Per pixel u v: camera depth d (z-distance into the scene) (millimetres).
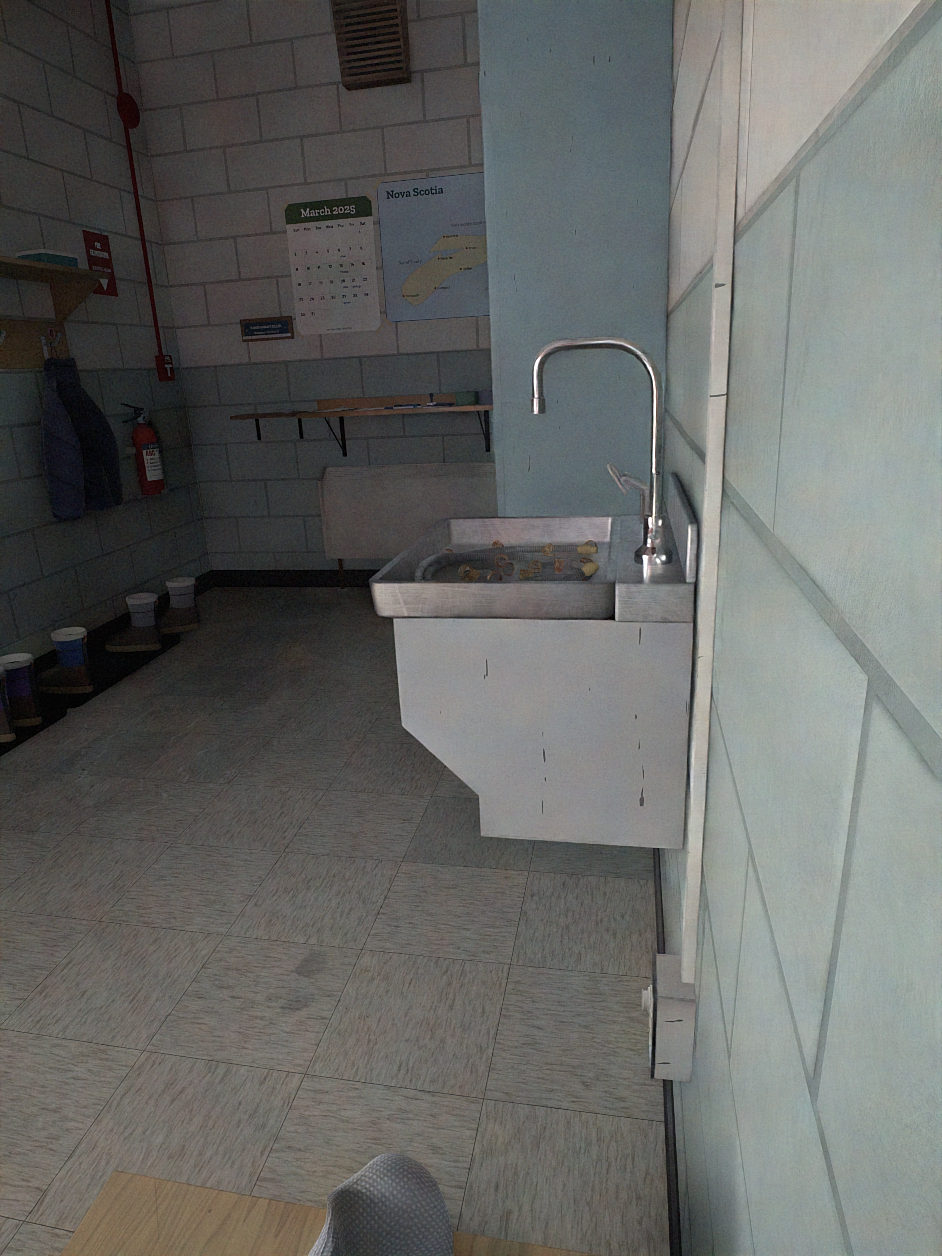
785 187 428
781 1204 385
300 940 1622
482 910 1685
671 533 1166
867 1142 256
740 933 551
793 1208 360
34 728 2648
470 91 3445
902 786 234
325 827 2029
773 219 459
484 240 3630
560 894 1723
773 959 427
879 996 249
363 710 2728
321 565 4325
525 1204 1079
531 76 1551
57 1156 1178
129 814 2137
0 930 1693
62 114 3201
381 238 3714
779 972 414
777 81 444
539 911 1673
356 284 3805
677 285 1350
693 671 960
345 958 1565
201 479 4299
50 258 2899
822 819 325
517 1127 1193
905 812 231
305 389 4024
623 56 1510
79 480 3091
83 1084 1303
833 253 320
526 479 1814
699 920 820
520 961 1533
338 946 1600
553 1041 1345
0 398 2925
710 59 815
